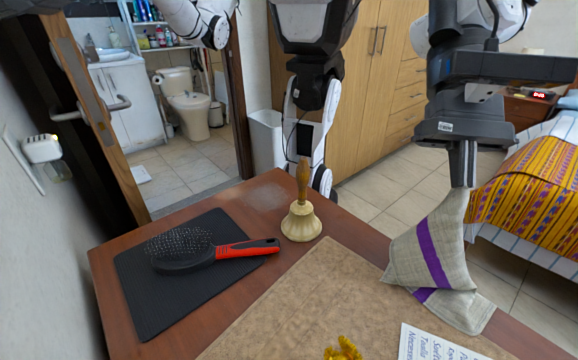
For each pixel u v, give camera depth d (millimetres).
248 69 1706
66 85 1139
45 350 237
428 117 357
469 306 360
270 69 1792
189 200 1914
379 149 2177
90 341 352
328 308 366
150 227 509
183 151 2568
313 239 481
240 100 1749
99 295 389
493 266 1418
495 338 337
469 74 266
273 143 1684
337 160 1809
